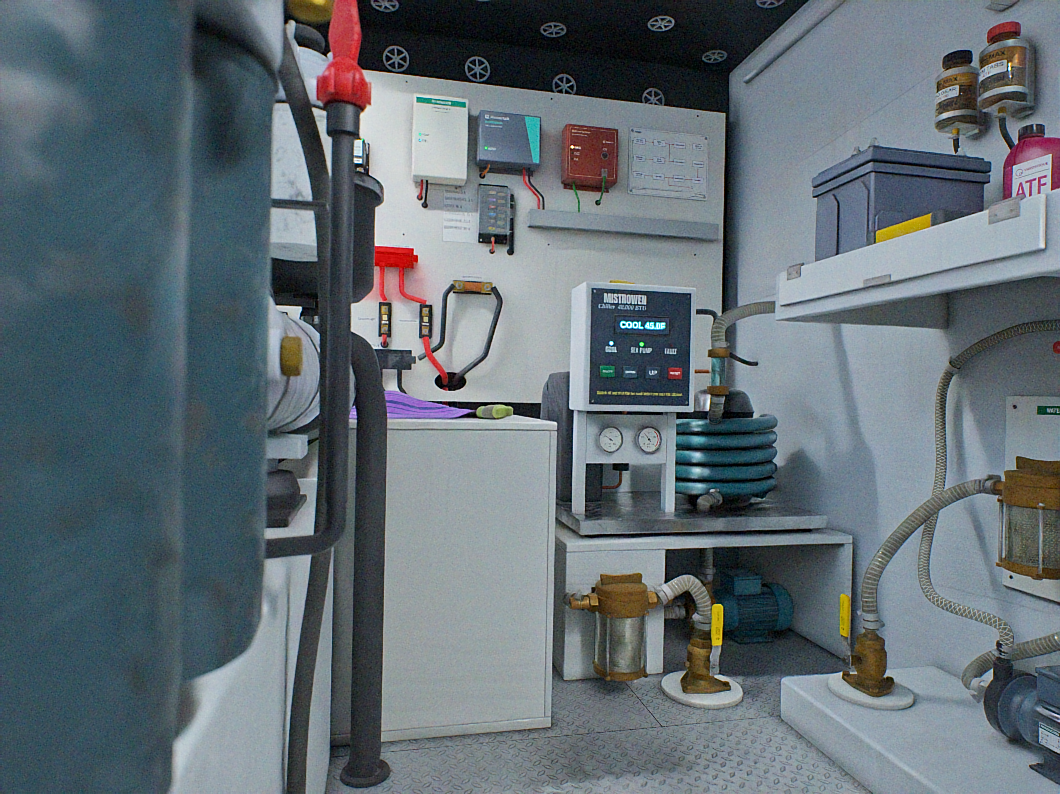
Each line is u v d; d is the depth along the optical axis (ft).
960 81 4.689
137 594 0.511
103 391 0.476
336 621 4.035
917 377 5.016
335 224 1.600
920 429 4.979
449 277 6.827
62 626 0.453
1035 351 4.110
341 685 4.043
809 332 6.296
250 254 0.935
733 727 4.373
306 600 1.913
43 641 0.443
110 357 0.481
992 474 4.064
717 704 4.626
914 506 5.023
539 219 6.879
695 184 7.387
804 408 6.350
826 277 3.940
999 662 3.696
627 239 7.233
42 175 0.437
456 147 6.604
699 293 7.417
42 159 0.437
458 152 6.609
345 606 4.045
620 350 5.208
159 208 0.528
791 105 6.653
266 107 0.973
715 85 7.833
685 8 6.567
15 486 0.428
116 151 0.483
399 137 6.711
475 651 4.216
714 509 5.816
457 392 6.852
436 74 7.151
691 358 5.348
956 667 4.626
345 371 1.610
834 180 4.239
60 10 0.445
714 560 7.264
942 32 4.847
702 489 5.808
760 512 5.710
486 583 4.228
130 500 0.501
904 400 5.137
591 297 5.158
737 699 4.708
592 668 5.086
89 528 0.469
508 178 6.950
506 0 6.503
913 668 4.733
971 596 4.519
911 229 3.461
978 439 4.494
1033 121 4.154
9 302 0.424
